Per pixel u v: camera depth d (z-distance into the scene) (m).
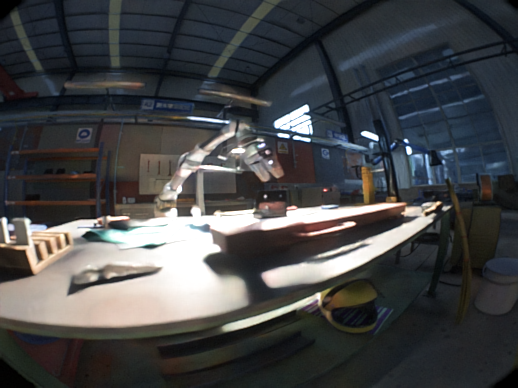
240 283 0.171
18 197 1.354
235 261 0.243
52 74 6.105
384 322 0.527
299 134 3.793
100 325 0.068
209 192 2.940
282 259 0.247
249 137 0.520
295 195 3.822
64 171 1.655
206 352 0.420
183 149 2.791
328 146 4.481
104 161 2.166
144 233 0.376
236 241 0.252
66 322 0.055
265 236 0.276
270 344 0.488
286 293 0.147
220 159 3.071
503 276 0.387
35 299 0.062
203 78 12.449
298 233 0.286
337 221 0.359
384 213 0.468
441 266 0.795
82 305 0.084
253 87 14.627
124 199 1.982
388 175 1.055
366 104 6.589
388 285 0.868
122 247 0.273
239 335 0.547
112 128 2.217
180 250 0.292
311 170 4.106
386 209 0.476
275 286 0.163
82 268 0.140
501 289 0.364
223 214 0.862
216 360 0.378
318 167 4.227
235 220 0.713
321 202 3.387
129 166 2.362
